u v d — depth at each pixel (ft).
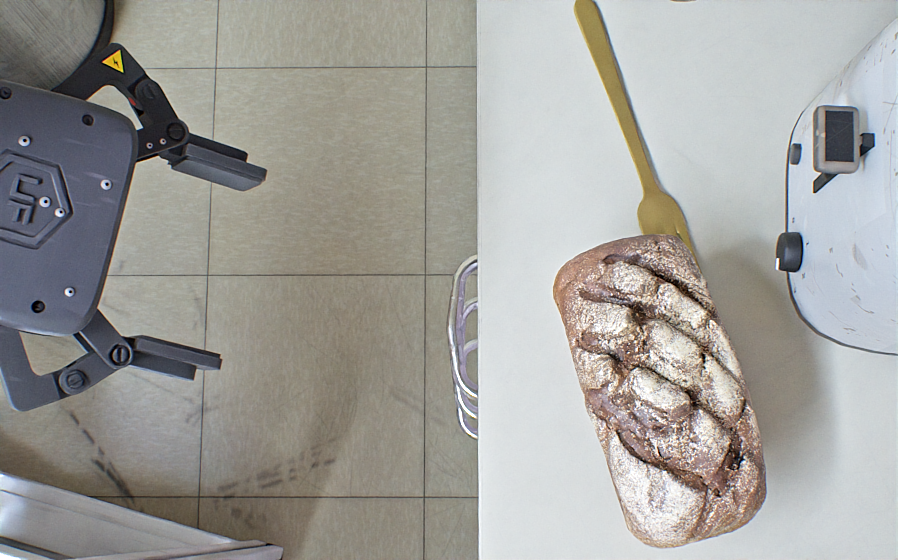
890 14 2.539
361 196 5.577
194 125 5.657
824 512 2.351
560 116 2.512
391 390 5.406
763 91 2.513
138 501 5.336
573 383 2.407
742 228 2.460
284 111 5.661
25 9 4.934
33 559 2.605
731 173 2.482
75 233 1.663
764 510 2.354
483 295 2.444
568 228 2.467
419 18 5.734
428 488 5.322
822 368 2.403
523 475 2.376
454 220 5.547
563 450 2.383
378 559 5.269
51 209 1.653
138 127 5.660
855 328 2.236
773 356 2.410
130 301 5.506
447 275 5.499
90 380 1.725
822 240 2.176
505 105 2.519
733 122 2.502
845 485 2.360
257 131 5.645
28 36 5.089
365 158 5.610
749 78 2.519
